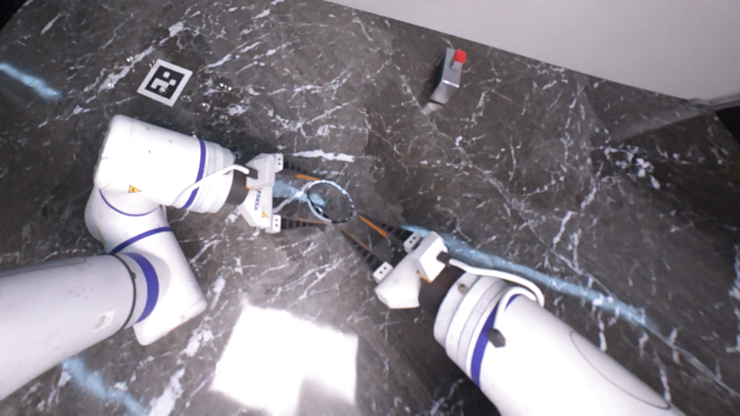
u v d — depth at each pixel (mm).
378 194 676
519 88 814
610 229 619
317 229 638
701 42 669
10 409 478
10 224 622
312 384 491
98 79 826
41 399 482
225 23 928
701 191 666
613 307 550
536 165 698
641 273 579
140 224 453
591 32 736
